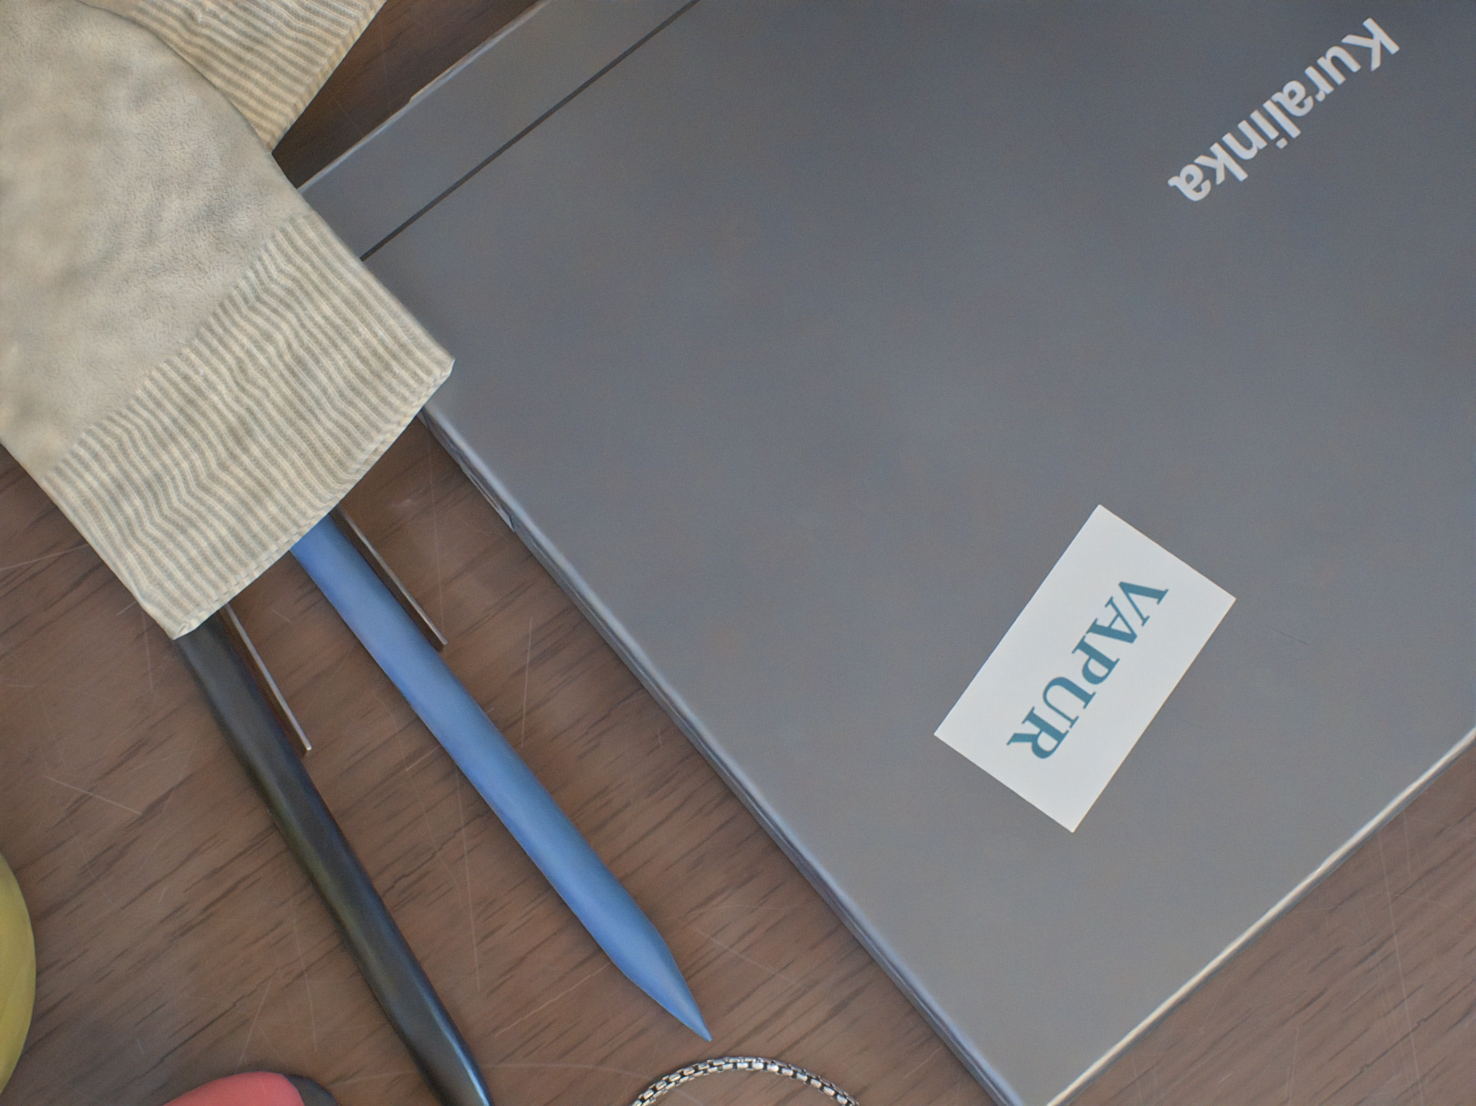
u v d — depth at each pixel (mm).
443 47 574
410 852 531
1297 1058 517
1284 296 533
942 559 522
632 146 544
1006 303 534
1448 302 532
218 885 531
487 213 542
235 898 530
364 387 530
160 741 538
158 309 543
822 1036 521
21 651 543
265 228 537
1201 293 534
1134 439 527
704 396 531
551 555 525
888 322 534
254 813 534
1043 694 514
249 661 541
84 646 543
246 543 532
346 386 532
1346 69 545
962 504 524
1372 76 544
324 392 533
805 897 527
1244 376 529
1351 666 514
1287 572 519
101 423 540
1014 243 537
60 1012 525
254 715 529
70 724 539
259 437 537
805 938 525
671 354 533
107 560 536
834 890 507
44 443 540
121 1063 522
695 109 546
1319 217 537
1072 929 503
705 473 527
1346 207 538
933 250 537
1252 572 519
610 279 538
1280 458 525
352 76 573
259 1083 480
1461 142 540
